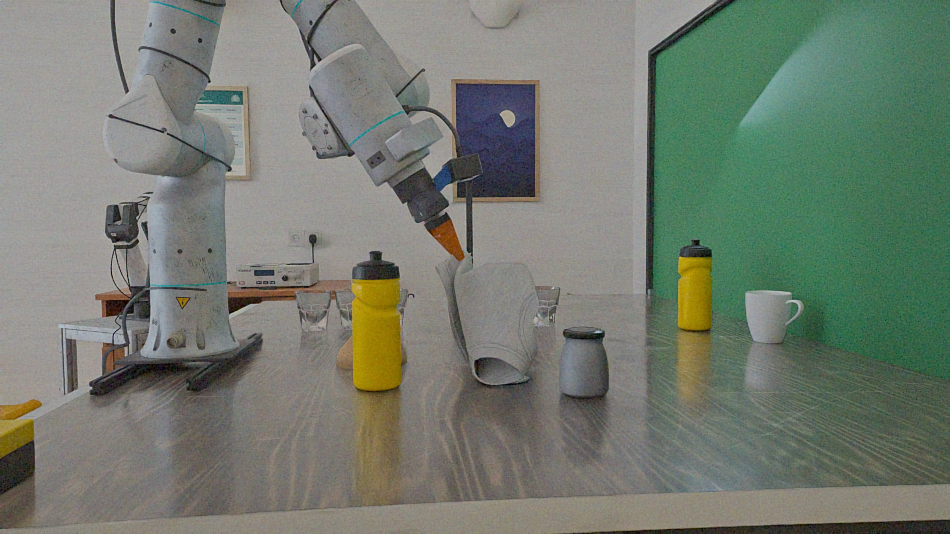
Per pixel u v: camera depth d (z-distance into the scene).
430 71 3.451
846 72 1.261
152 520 0.571
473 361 1.008
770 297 1.326
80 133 3.296
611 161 3.578
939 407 0.890
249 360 1.221
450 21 3.446
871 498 0.629
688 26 1.912
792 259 1.439
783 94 1.468
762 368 1.120
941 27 1.043
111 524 0.568
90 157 3.307
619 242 3.609
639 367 1.131
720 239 1.769
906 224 1.114
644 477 0.647
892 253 1.147
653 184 2.245
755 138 1.586
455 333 1.072
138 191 3.339
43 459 0.722
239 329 1.584
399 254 3.490
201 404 0.927
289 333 1.518
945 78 1.035
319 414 0.869
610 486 0.626
